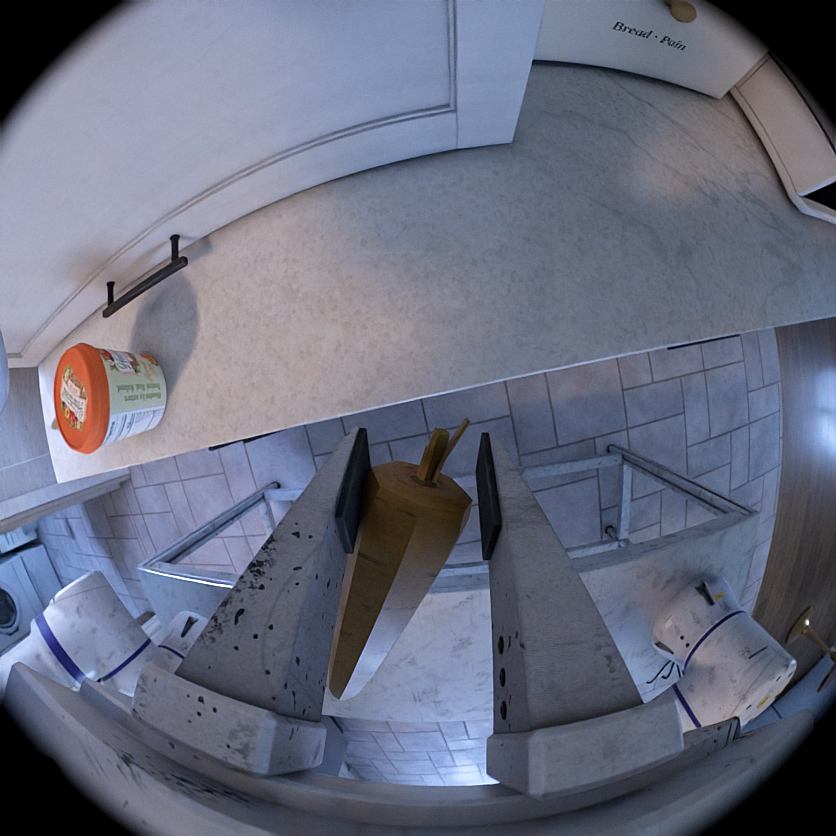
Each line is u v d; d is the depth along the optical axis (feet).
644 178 0.813
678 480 2.294
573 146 0.829
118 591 5.153
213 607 1.757
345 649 0.320
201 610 1.777
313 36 0.346
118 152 0.411
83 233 0.594
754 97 0.469
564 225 0.874
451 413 3.974
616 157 0.815
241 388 1.024
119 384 0.803
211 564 4.615
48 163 0.270
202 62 0.303
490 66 0.489
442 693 1.671
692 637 1.178
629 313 0.886
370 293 0.954
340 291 0.961
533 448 3.930
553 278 0.899
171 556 2.151
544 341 0.924
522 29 0.356
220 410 1.041
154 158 0.508
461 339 0.946
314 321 0.978
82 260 0.709
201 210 0.808
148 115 0.364
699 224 0.807
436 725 4.654
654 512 3.861
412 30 0.377
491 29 0.364
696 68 0.509
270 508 3.947
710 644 1.029
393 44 0.415
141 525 4.724
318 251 0.952
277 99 0.507
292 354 0.995
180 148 0.527
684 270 0.842
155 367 1.015
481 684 1.637
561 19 0.504
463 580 1.677
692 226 0.814
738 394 3.533
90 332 1.082
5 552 4.479
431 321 0.947
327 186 0.924
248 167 0.726
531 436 3.916
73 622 0.917
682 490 2.235
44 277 0.628
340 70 0.469
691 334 0.866
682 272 0.844
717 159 0.740
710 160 0.748
